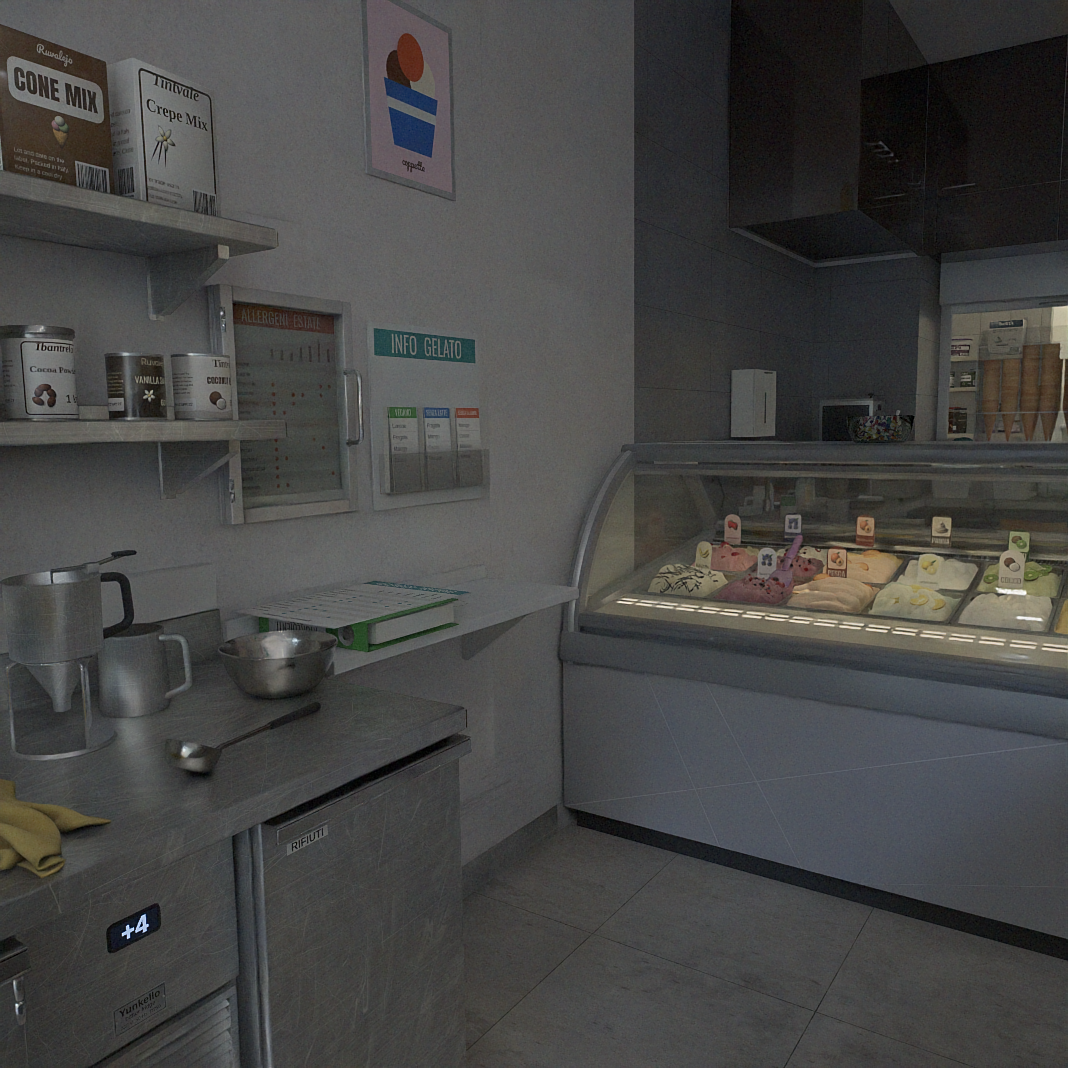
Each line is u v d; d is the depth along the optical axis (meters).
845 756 2.481
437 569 2.446
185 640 1.494
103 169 1.421
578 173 2.922
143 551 1.721
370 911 1.358
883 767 2.426
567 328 2.920
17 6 1.479
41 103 1.334
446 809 1.496
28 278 1.518
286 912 1.220
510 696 2.768
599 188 3.036
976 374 6.721
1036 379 2.644
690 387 3.725
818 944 2.369
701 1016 2.088
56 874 0.950
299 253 1.993
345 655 1.731
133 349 1.681
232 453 1.629
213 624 1.833
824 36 3.638
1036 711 2.192
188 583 1.756
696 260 3.704
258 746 1.326
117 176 1.496
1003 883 2.288
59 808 1.056
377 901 1.369
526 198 2.691
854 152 3.622
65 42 1.547
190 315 1.776
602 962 2.303
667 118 3.419
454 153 2.397
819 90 3.671
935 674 2.352
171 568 1.747
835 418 4.726
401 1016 1.431
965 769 2.310
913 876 2.412
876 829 2.454
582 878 2.731
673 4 3.408
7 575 1.516
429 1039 1.493
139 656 1.464
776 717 2.581
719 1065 1.928
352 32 2.085
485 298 2.554
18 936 0.970
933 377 5.116
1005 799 2.264
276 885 1.203
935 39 4.289
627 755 2.875
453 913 1.528
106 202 1.354
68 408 1.401
